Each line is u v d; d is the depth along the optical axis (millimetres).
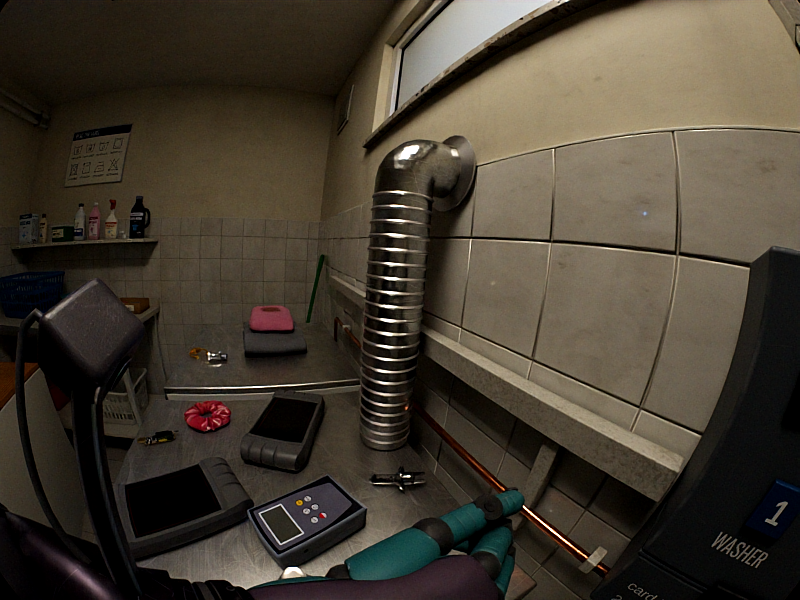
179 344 1476
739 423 56
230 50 934
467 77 417
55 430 444
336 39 1005
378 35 907
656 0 85
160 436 331
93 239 961
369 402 453
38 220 697
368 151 922
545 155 290
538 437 295
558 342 285
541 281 310
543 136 294
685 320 153
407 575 64
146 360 1355
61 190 791
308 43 1016
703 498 59
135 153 1088
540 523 232
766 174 65
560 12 200
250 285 1667
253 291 1684
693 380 139
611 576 89
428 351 477
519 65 304
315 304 1873
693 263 146
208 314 1557
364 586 56
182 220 1368
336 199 1363
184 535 170
